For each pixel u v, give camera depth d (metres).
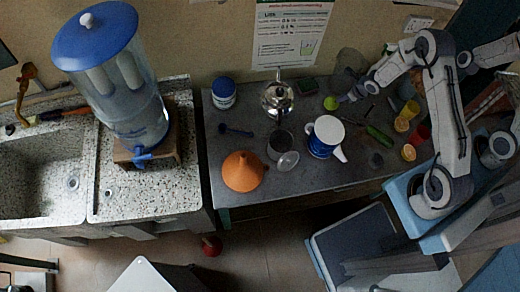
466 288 0.527
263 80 1.231
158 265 0.929
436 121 0.551
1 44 0.655
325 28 0.994
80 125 1.039
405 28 1.012
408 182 0.663
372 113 1.188
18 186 1.063
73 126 1.035
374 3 0.907
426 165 0.690
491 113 2.296
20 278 1.279
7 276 1.340
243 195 0.984
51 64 0.836
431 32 0.513
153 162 1.017
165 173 1.001
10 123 1.008
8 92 0.868
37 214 1.089
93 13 0.548
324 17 0.942
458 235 0.524
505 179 0.599
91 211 0.889
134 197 0.950
